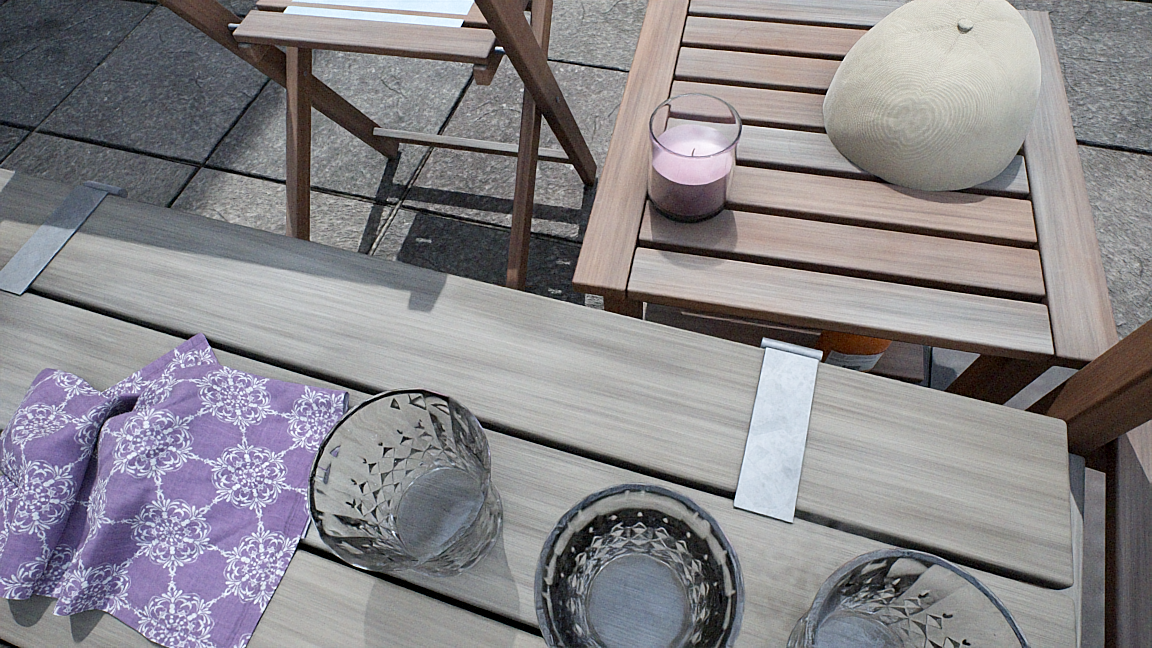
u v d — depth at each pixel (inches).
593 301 43.17
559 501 15.43
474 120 52.87
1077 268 21.86
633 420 16.31
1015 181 23.97
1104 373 18.79
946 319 21.33
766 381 16.45
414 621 14.33
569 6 59.74
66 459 15.26
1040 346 20.56
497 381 17.17
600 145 50.30
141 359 18.44
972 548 14.12
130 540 15.10
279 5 32.11
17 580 14.52
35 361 18.71
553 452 16.06
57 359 18.68
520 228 35.79
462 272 45.24
